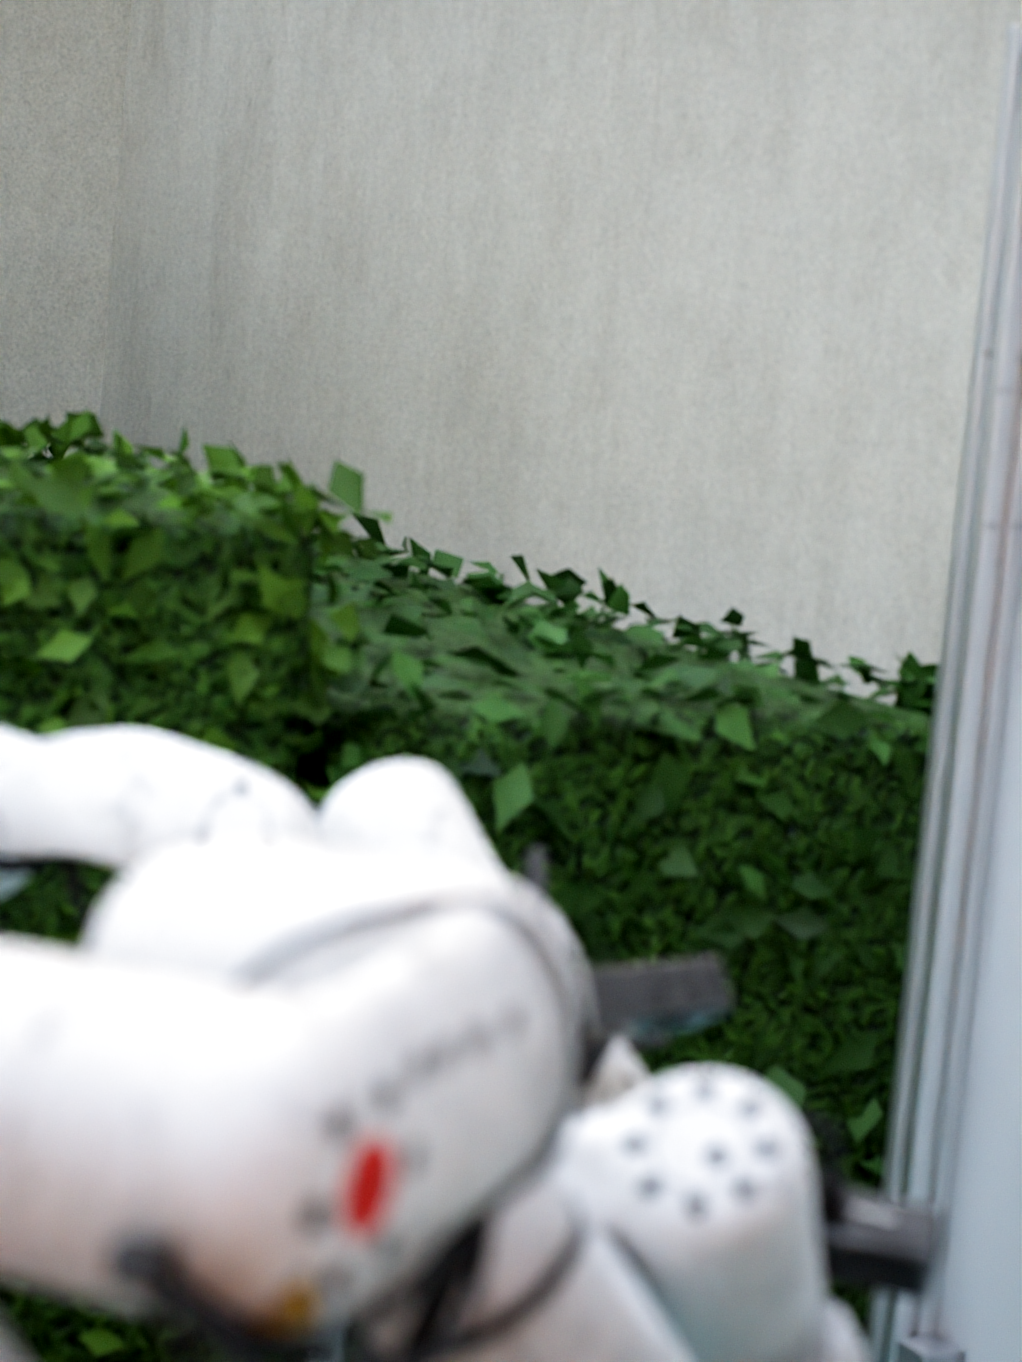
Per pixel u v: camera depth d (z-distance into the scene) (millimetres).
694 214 3782
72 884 1635
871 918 3054
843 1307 3105
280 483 2848
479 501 4228
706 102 3765
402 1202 867
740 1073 3014
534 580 4094
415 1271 908
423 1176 877
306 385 4701
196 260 5066
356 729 2819
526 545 4114
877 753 3002
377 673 2880
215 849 980
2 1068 850
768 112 3649
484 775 2849
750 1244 1178
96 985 867
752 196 3674
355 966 932
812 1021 3041
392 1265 880
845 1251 1359
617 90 3944
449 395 4309
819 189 3556
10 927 2673
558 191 4065
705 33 3770
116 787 1607
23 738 1696
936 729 2583
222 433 4961
